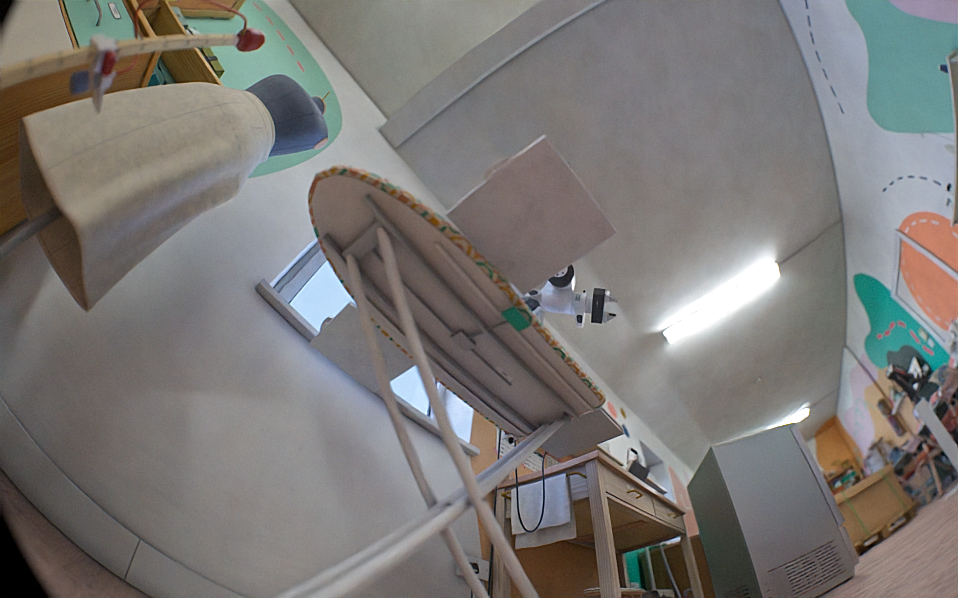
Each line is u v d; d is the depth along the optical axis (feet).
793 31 6.674
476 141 8.537
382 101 7.911
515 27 6.368
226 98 1.837
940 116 3.415
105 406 1.034
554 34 7.249
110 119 0.838
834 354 14.052
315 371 3.225
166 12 1.934
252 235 3.230
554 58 7.578
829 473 16.108
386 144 7.469
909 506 4.439
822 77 6.837
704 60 7.475
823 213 9.796
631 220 9.936
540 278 2.731
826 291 11.690
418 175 8.133
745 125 8.368
